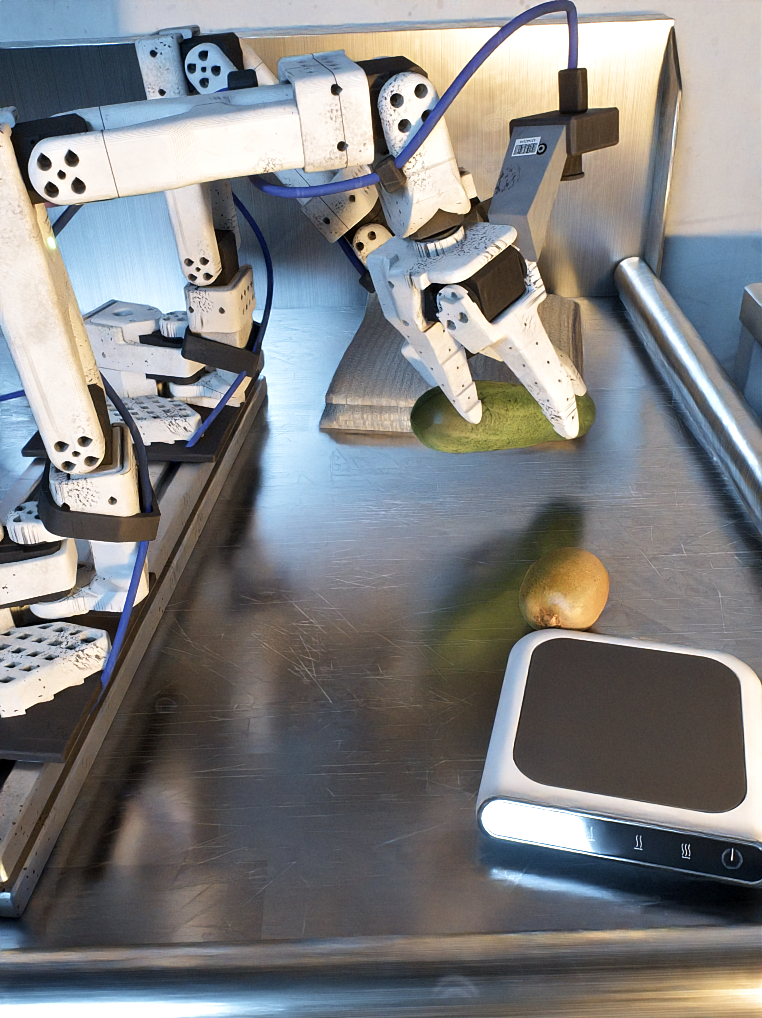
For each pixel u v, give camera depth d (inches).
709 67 36.36
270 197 37.07
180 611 23.49
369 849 17.61
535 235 17.03
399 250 17.81
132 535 18.05
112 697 20.38
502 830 17.12
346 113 14.97
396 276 17.28
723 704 19.12
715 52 36.09
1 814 16.56
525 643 20.86
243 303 25.49
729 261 40.35
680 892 16.66
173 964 14.20
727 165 38.28
